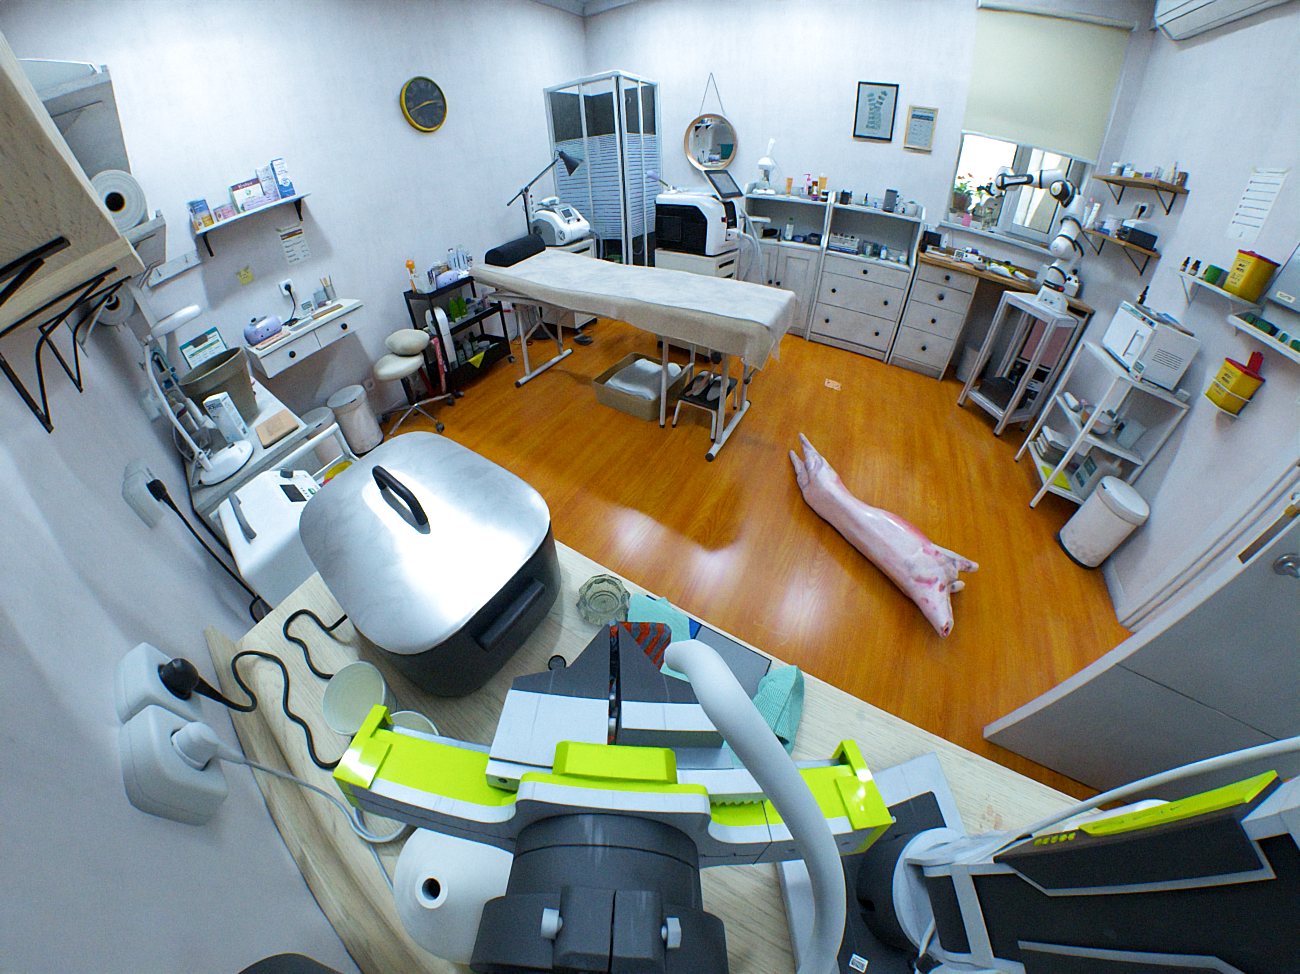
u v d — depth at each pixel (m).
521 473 2.042
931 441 1.799
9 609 0.136
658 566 1.515
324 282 1.945
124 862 0.110
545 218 2.800
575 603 0.506
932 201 1.920
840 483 1.470
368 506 0.443
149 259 0.879
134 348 1.135
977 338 2.166
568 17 2.443
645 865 0.070
